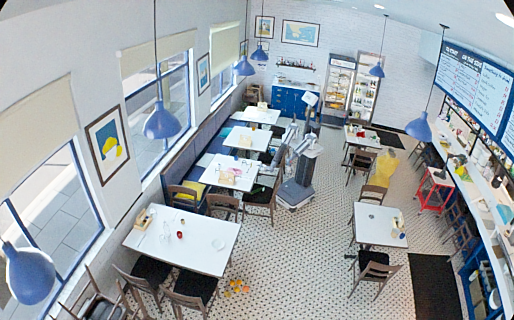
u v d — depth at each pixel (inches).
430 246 137.12
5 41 32.84
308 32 234.21
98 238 88.53
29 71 44.11
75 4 51.22
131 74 89.09
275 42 248.26
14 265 26.31
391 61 228.31
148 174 123.58
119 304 72.04
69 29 53.18
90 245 83.66
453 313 94.64
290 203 157.04
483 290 94.89
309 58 249.85
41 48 45.62
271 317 104.80
